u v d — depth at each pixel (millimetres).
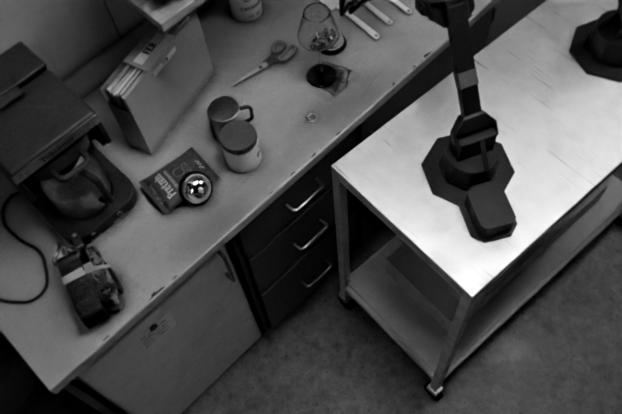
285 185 1659
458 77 1425
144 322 1682
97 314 1452
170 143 1731
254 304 2149
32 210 1661
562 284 2451
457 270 1497
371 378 2333
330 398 2309
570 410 2239
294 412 2294
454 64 1425
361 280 2272
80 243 1523
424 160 1629
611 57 1706
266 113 1757
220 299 1933
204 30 1911
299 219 1903
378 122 1889
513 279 2239
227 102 1690
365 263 2320
